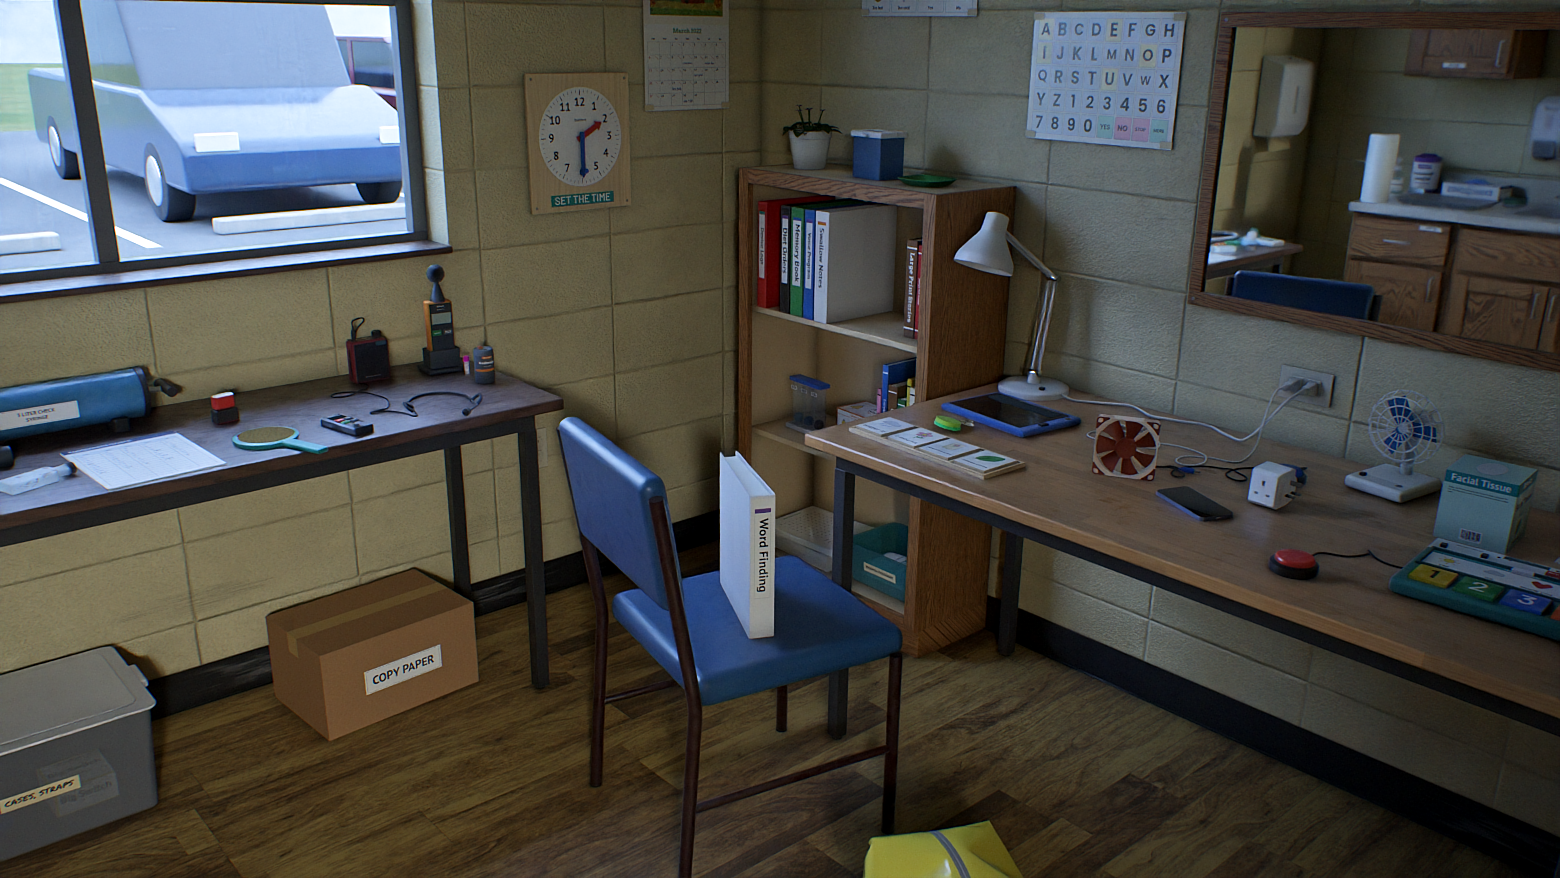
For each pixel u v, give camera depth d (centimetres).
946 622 334.7
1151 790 274.0
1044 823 262.0
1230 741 293.5
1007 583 325.4
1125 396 298.1
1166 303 284.8
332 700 286.3
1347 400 257.7
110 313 268.4
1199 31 265.7
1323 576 202.0
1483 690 172.6
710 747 287.9
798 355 371.7
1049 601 328.6
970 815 264.3
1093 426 277.5
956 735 294.3
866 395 363.8
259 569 304.7
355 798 267.0
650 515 210.9
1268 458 258.1
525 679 316.6
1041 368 315.2
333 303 300.8
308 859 247.3
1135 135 281.6
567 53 326.4
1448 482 215.5
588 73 330.5
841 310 334.4
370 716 294.7
